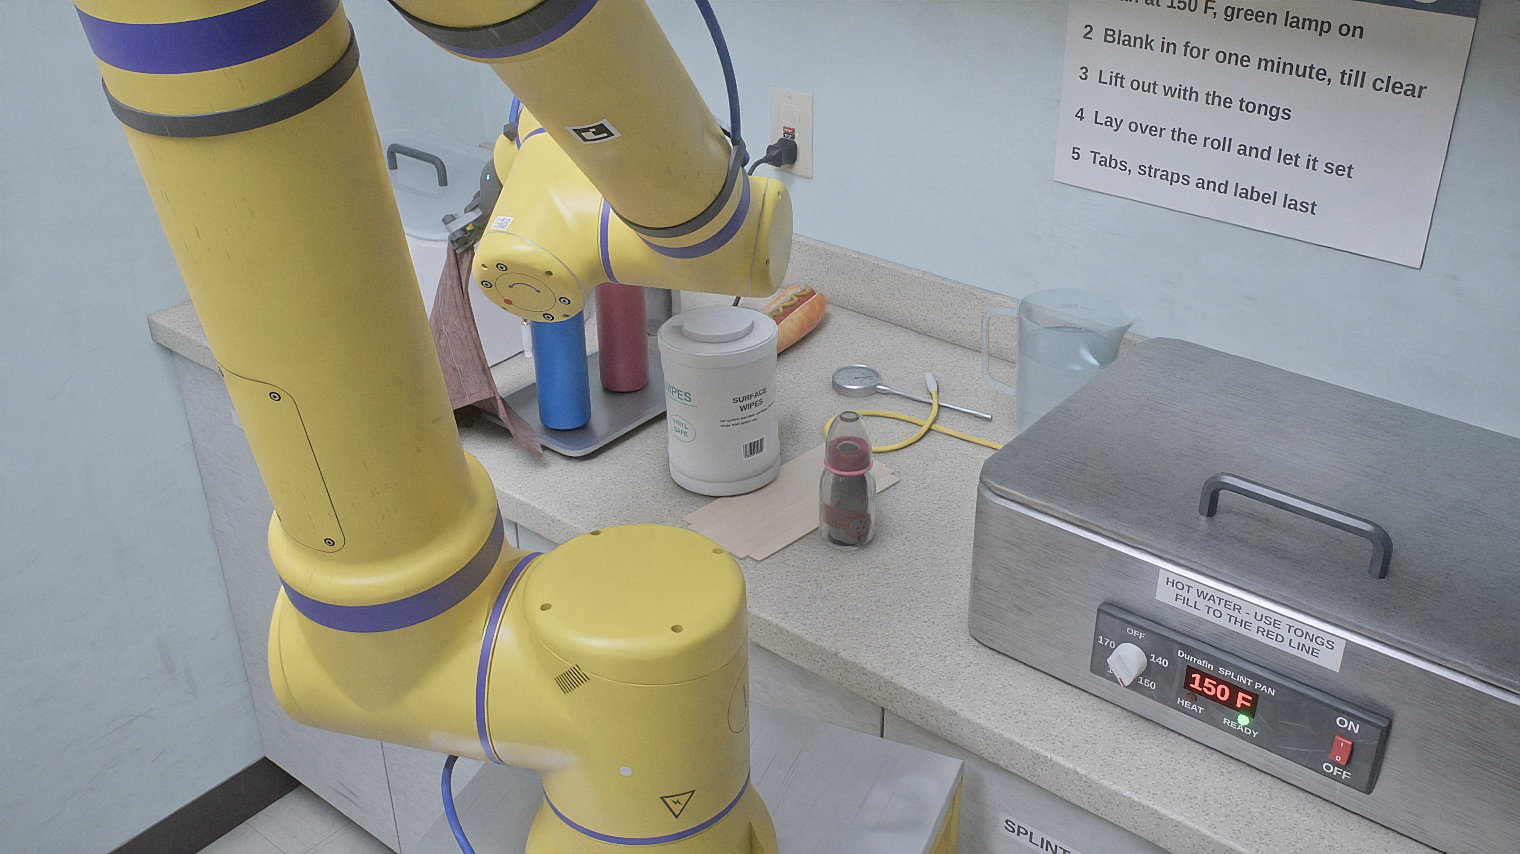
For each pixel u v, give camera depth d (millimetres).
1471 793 1079
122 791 2199
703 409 1516
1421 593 1114
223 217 788
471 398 1585
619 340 1728
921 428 1678
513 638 1019
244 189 778
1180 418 1353
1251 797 1173
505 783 1257
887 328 1927
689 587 1020
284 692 1068
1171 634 1188
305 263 816
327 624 994
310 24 754
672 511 1547
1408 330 1521
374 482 925
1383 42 1423
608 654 968
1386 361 1549
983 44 1712
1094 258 1728
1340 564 1148
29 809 2084
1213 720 1190
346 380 872
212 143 759
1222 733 1205
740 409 1518
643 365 1759
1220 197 1593
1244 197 1576
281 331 839
